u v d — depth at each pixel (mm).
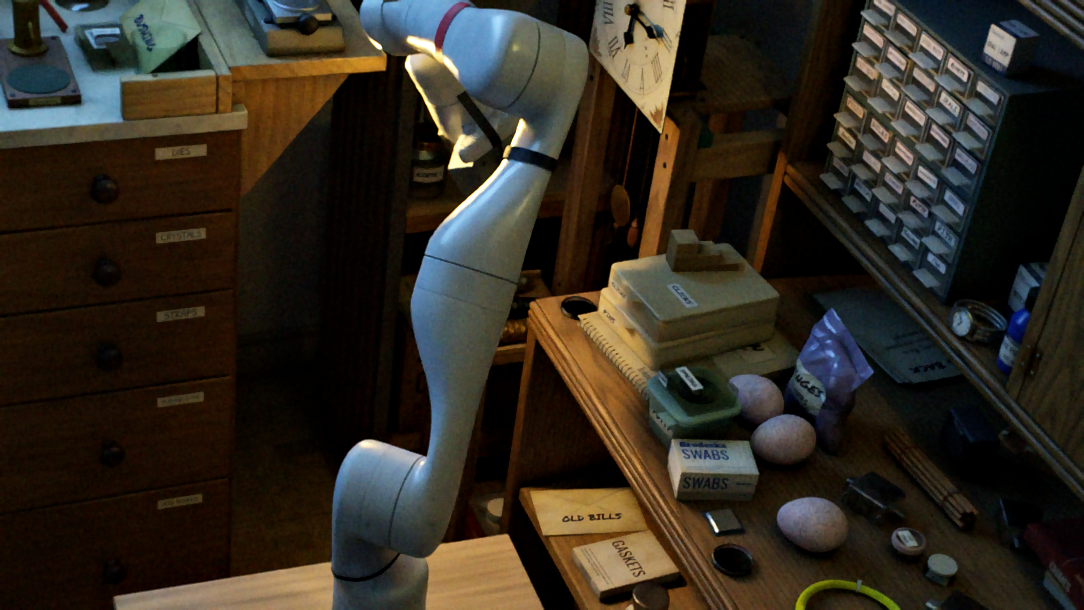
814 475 2010
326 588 1894
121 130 2017
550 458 2383
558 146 1589
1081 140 1932
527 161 1589
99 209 2073
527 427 2331
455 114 1934
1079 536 1879
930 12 2003
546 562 2505
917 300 2008
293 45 2082
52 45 2115
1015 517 1948
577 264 2582
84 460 2281
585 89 2441
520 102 1574
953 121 1972
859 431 2091
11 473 2247
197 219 2134
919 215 2066
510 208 1575
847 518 1954
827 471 2019
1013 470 2067
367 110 2567
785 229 2310
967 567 1911
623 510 2366
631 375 2104
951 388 2191
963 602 1820
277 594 1877
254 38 2114
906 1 2021
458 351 1560
